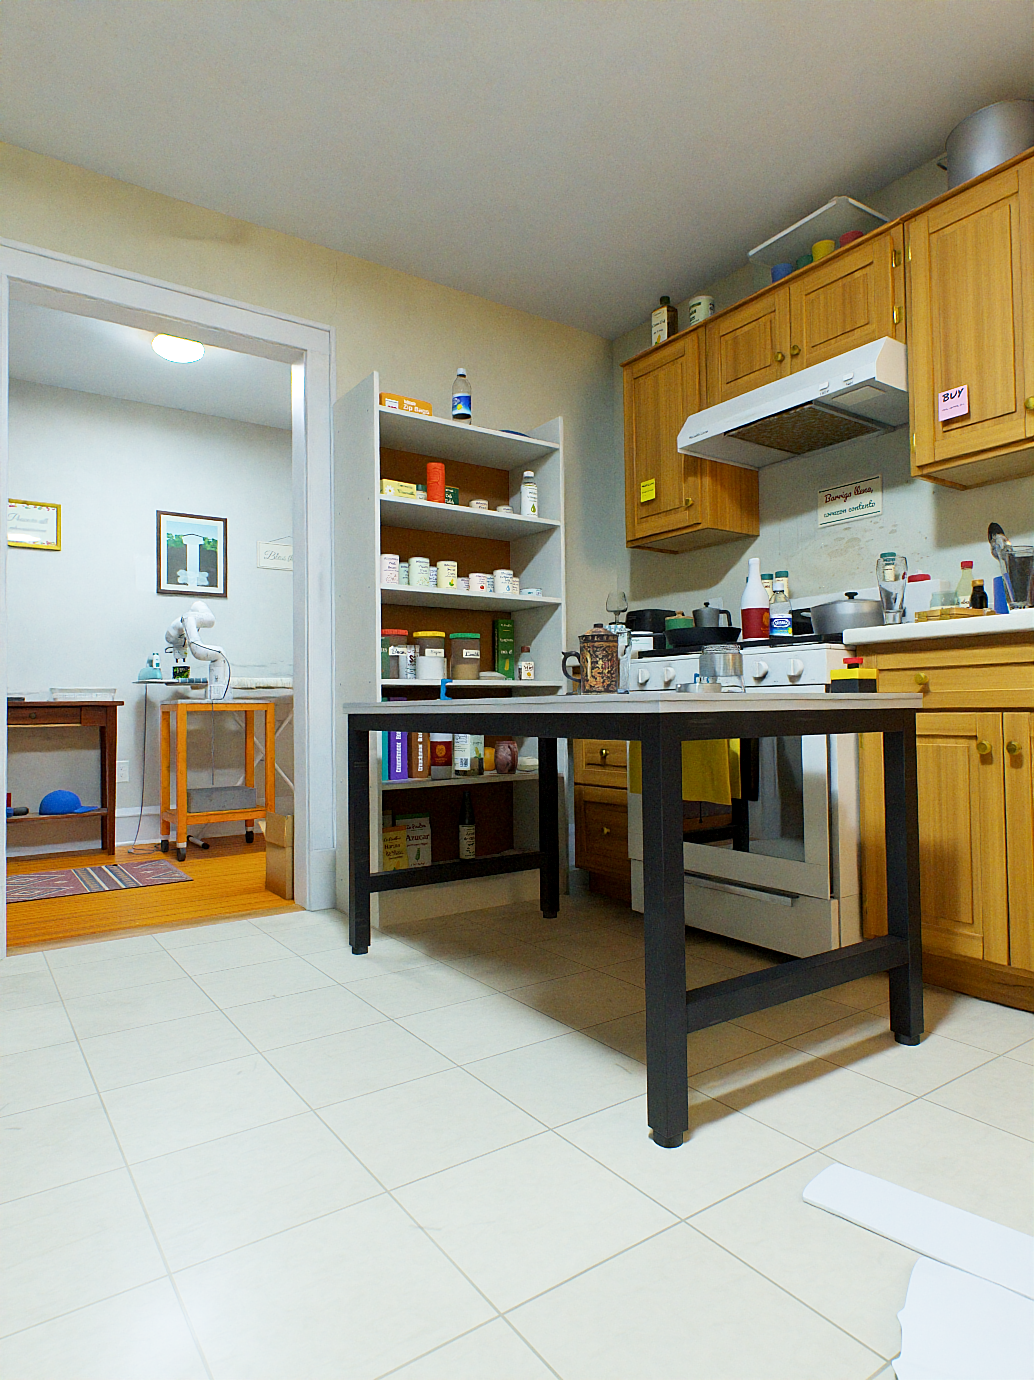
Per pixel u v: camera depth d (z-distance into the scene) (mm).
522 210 2848
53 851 4234
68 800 4072
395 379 3206
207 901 3100
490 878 2936
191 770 4654
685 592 3475
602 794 2996
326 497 3010
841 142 2524
